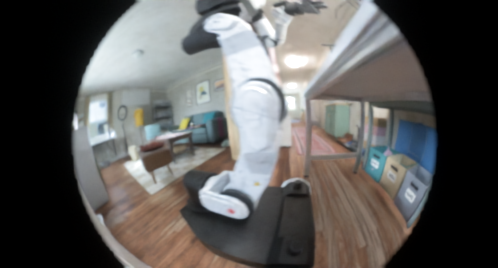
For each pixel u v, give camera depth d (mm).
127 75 1286
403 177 214
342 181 737
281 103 236
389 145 602
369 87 318
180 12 569
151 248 195
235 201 322
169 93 3600
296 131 3332
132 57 869
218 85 2919
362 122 666
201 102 3210
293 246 195
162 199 660
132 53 764
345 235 285
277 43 538
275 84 229
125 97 1794
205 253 304
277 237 278
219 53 2262
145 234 266
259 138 237
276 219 383
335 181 768
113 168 1007
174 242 314
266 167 284
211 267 228
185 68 2578
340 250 216
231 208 325
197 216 398
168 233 361
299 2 180
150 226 350
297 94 8842
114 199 362
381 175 487
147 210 478
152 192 711
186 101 3396
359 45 82
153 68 1794
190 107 3395
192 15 748
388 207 245
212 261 264
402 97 168
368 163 700
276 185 888
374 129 805
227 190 354
